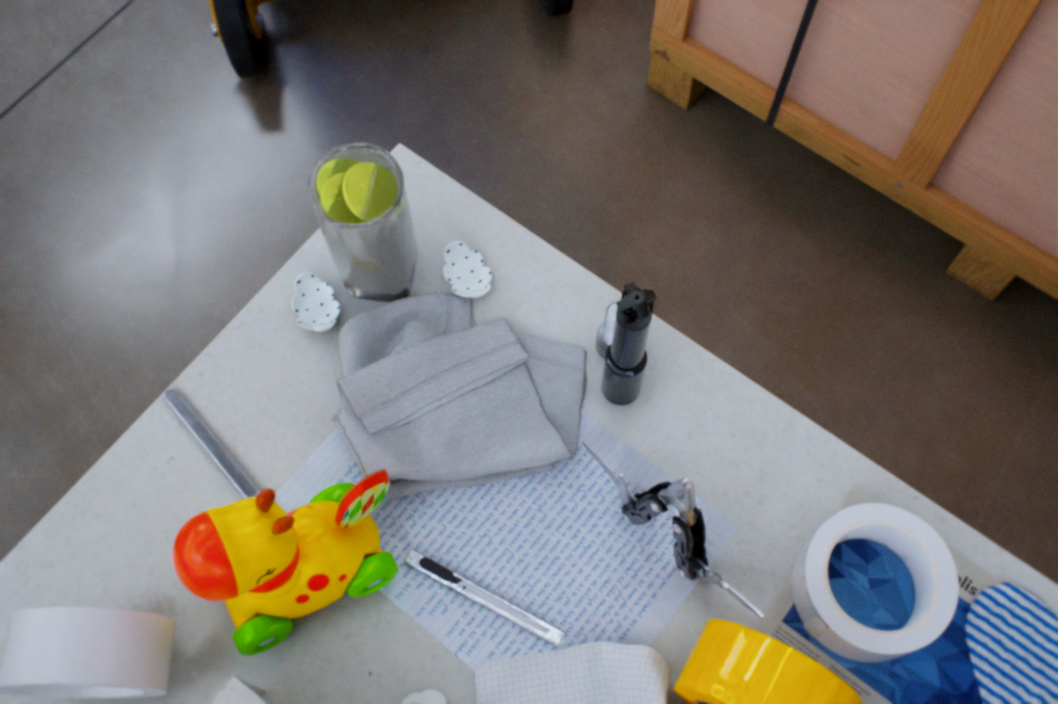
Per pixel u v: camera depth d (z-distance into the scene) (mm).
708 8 1794
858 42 1636
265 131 2011
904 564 847
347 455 884
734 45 1823
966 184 1721
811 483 872
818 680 709
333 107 2028
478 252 937
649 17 2095
